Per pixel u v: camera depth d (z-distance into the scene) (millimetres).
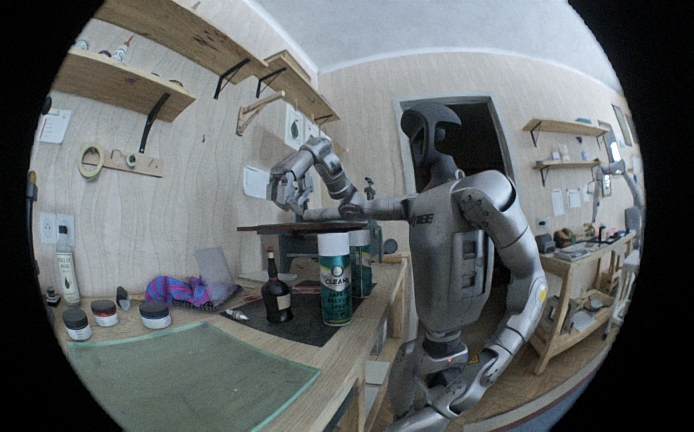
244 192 920
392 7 947
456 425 397
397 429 138
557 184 904
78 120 152
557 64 716
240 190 896
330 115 1547
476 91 1211
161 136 506
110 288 275
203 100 672
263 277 772
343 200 560
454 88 1298
